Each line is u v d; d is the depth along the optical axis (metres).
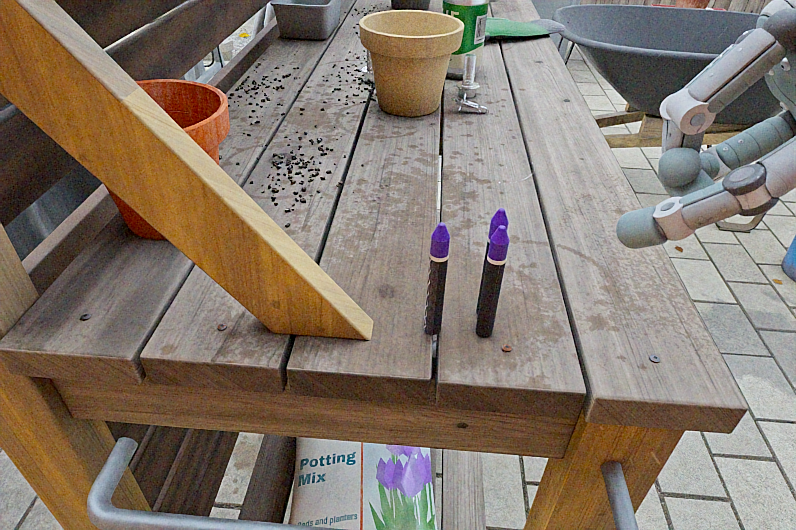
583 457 0.409
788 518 1.214
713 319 1.732
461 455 1.019
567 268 0.447
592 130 0.671
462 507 0.939
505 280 0.434
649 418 0.352
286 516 1.191
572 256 0.461
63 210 1.796
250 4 0.939
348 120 0.679
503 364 0.363
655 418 0.351
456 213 0.512
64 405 0.448
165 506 0.738
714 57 1.682
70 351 0.363
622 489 0.391
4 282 0.375
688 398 0.343
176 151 0.297
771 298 1.819
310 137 0.637
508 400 0.356
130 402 0.438
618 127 2.929
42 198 1.701
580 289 0.426
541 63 0.879
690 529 1.189
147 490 0.684
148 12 0.611
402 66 0.641
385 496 0.880
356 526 0.836
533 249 0.468
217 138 0.428
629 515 0.376
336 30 1.017
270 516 0.919
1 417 0.441
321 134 0.644
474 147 0.626
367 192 0.538
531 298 0.417
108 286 0.417
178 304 0.402
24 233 1.540
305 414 0.429
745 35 0.295
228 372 0.363
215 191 0.310
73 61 0.268
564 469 0.434
